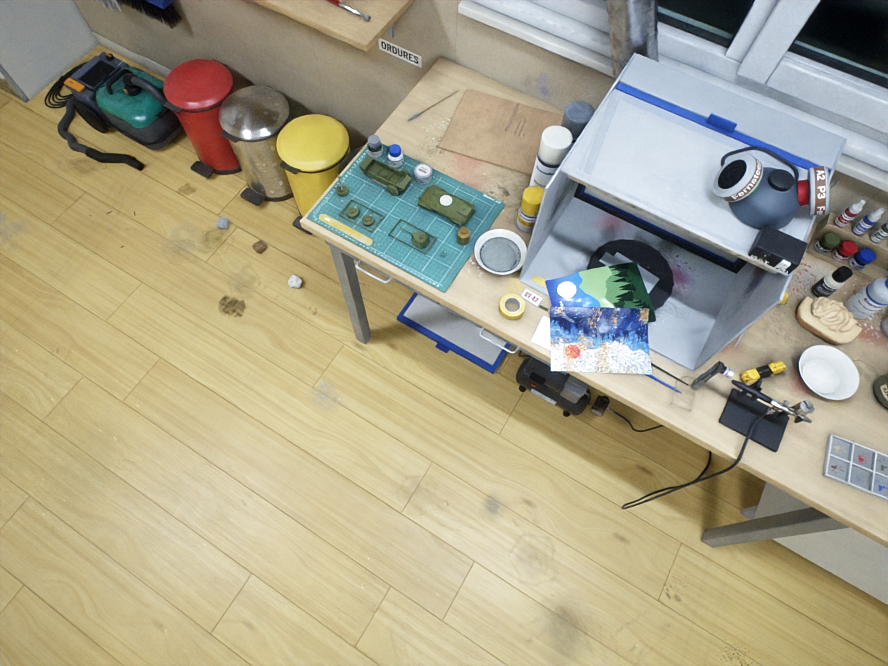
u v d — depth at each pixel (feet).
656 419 3.856
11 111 8.187
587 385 5.679
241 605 5.578
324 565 5.728
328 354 6.666
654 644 5.456
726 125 3.396
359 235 4.365
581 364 3.957
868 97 3.606
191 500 5.980
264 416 6.356
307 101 6.993
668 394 3.875
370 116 6.549
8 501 5.966
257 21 6.275
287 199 7.559
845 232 4.201
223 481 6.062
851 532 4.549
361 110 6.550
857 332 3.961
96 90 7.510
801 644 5.462
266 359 6.636
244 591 5.629
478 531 5.868
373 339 6.749
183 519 5.902
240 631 5.485
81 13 8.316
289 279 6.965
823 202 2.931
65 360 6.619
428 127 4.840
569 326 4.071
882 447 3.733
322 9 4.522
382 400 6.441
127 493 6.006
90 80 7.535
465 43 4.971
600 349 3.996
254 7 6.113
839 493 3.611
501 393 6.481
